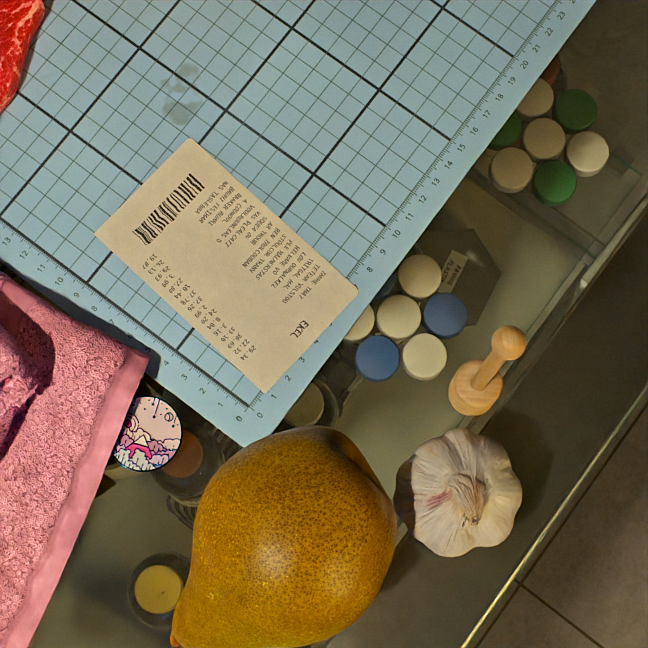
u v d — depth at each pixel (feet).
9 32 1.903
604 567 4.992
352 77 1.926
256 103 1.916
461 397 1.740
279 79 1.925
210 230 1.868
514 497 1.683
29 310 1.783
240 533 1.551
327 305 1.843
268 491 1.558
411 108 1.915
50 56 1.931
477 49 1.938
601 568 4.991
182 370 1.822
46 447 1.751
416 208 1.879
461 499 1.633
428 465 1.683
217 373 1.821
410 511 1.692
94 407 1.753
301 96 1.919
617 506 5.047
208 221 1.871
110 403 1.753
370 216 1.876
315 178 1.889
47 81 1.921
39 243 1.864
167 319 1.839
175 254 1.859
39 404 1.758
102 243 1.864
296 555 1.529
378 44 1.939
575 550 5.006
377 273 1.856
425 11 1.952
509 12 1.952
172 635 1.717
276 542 1.532
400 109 1.915
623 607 4.958
